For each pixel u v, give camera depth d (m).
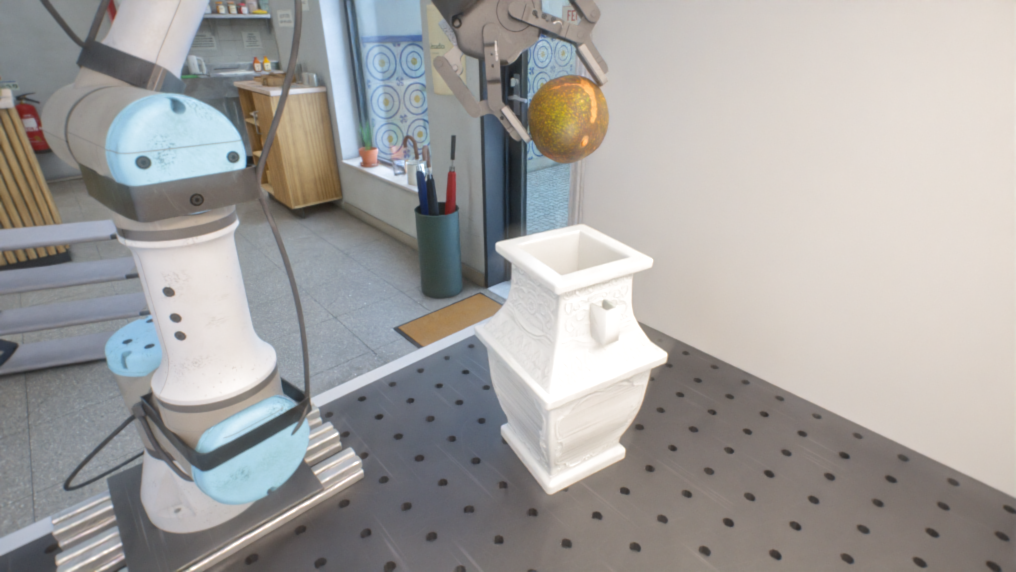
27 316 2.243
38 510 1.601
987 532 0.564
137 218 0.314
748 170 0.725
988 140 0.530
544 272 0.508
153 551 0.509
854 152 0.622
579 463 0.629
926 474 0.637
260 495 0.429
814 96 0.636
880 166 0.607
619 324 0.527
